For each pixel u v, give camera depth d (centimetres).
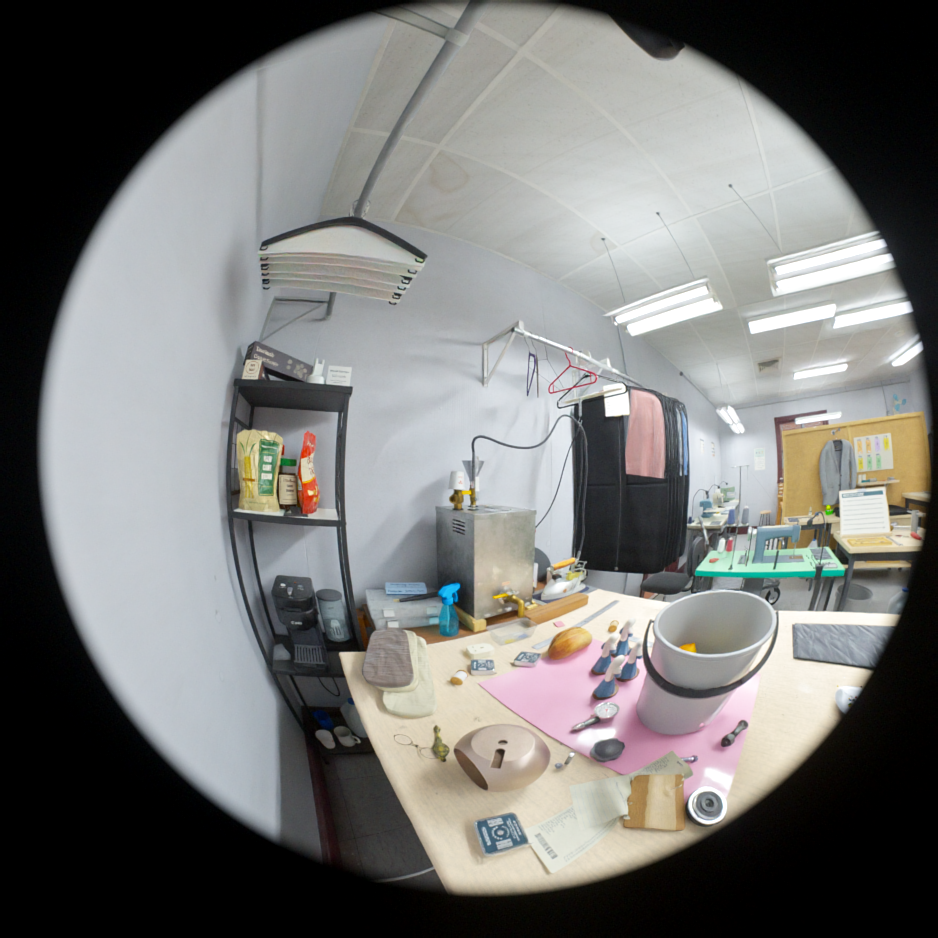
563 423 165.7
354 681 44.0
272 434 68.0
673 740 16.5
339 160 57.3
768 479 332.7
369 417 108.9
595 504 152.0
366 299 109.6
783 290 46.1
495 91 31.8
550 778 16.9
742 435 401.5
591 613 89.6
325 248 40.8
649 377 243.3
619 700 35.8
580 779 15.2
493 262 151.0
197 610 23.1
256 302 61.3
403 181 84.4
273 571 79.0
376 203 97.0
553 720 34.2
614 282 169.0
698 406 353.1
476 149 67.0
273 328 85.7
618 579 190.8
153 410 17.4
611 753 19.0
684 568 286.8
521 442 147.7
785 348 157.4
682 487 138.2
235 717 15.1
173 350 20.5
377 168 32.4
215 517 46.5
